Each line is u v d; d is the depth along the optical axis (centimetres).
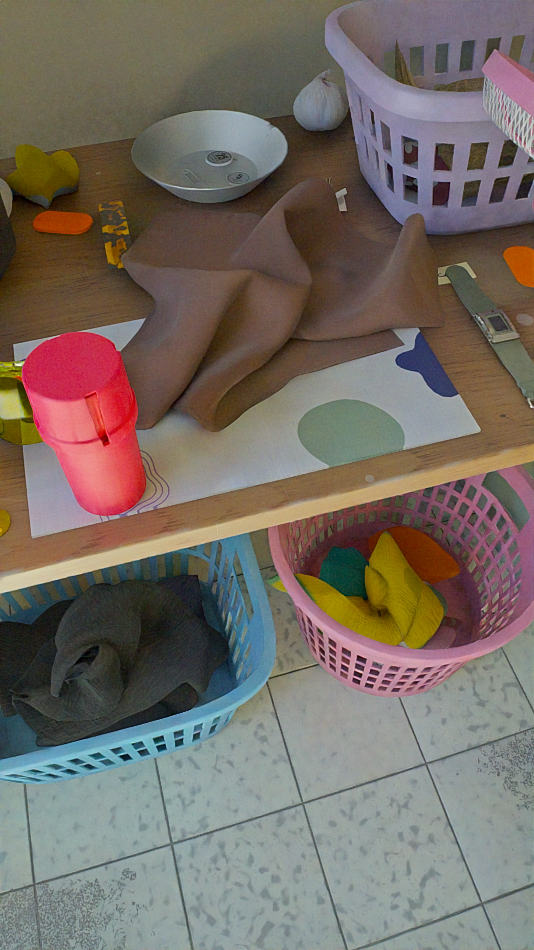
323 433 42.5
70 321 49.0
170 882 93.6
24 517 39.1
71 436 32.5
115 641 96.4
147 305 50.0
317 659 110.4
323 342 47.1
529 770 102.3
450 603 118.2
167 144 61.1
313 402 44.0
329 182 55.4
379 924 90.5
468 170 49.5
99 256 53.5
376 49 55.7
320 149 63.2
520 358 46.3
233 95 65.7
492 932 89.9
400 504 131.1
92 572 122.5
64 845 96.3
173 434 42.4
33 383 31.3
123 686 94.9
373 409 43.6
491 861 95.0
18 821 98.1
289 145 63.6
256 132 61.3
